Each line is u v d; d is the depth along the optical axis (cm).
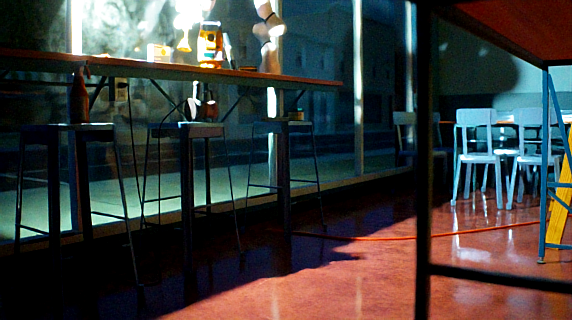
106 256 272.2
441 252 284.7
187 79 277.3
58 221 188.6
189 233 244.1
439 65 624.2
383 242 312.6
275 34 346.7
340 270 254.9
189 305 206.7
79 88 211.8
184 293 221.8
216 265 266.7
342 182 481.3
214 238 327.6
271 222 382.0
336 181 472.2
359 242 314.0
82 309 200.0
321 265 264.6
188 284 234.5
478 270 105.7
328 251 293.4
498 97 583.6
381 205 451.2
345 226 363.3
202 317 193.5
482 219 376.3
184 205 244.7
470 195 499.1
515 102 572.3
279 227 363.4
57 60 212.2
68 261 253.3
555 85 544.9
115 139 212.1
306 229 355.3
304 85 369.2
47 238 222.1
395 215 401.8
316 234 333.9
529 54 211.9
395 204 455.1
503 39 173.0
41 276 241.0
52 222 188.5
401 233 336.6
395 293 218.1
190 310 201.0
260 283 235.8
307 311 199.2
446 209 423.4
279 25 343.2
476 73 597.4
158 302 210.0
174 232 312.2
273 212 393.3
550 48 196.1
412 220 379.9
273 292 222.8
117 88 241.3
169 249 301.2
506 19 140.4
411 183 605.8
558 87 543.1
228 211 352.4
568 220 360.8
